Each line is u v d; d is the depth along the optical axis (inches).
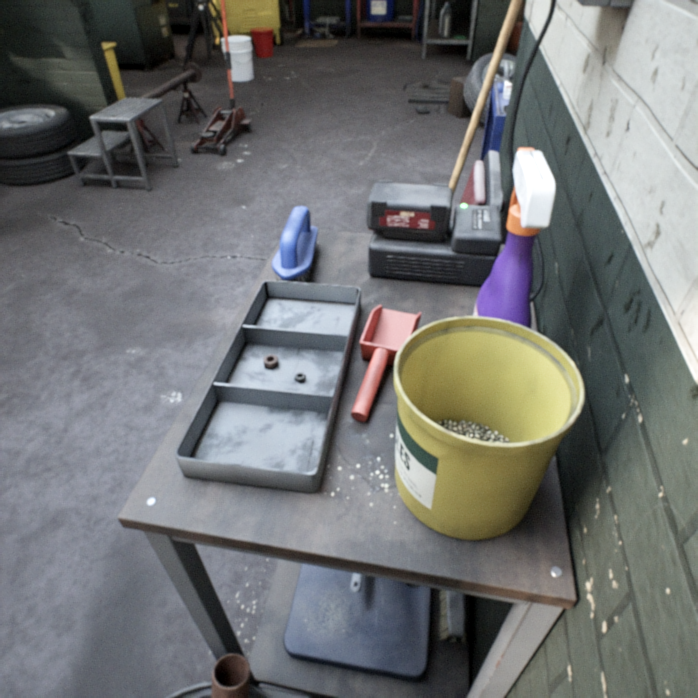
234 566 53.08
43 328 84.34
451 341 19.21
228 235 107.84
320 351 26.49
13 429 67.75
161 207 118.67
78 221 113.83
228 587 51.43
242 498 20.02
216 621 27.13
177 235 108.17
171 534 19.49
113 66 155.31
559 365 17.41
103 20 211.80
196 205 119.21
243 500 19.96
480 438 21.76
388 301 30.00
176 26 305.50
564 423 15.55
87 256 102.03
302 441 21.99
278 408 23.48
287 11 282.59
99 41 134.39
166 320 85.51
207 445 21.90
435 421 22.08
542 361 18.05
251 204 119.19
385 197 29.44
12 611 49.96
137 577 52.34
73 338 82.22
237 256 101.17
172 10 278.52
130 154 137.11
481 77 150.07
